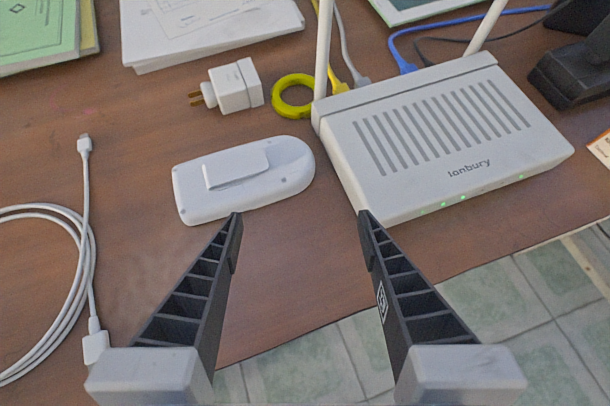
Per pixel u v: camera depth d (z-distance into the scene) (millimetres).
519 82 340
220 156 283
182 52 355
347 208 280
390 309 113
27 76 366
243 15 378
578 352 868
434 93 291
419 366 87
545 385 836
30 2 388
